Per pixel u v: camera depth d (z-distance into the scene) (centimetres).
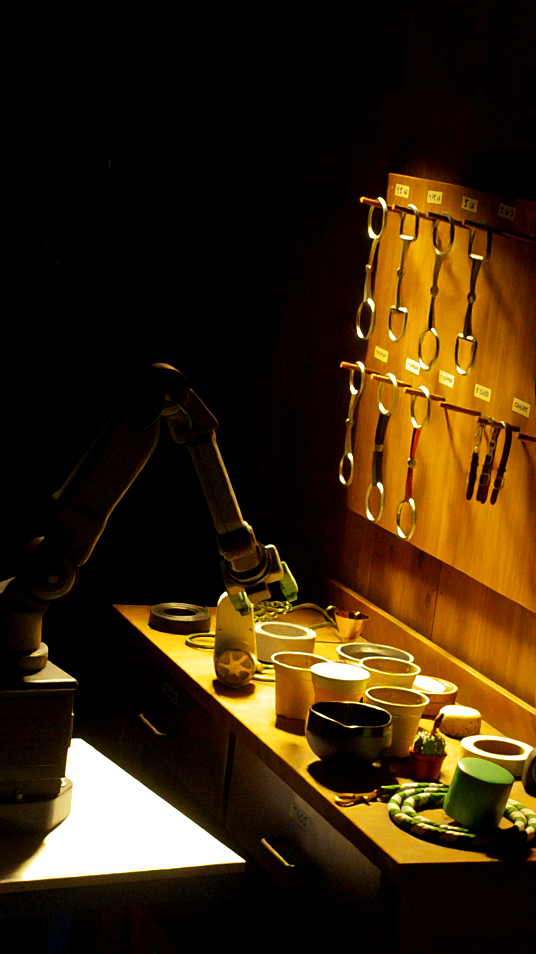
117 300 523.4
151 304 510.0
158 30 515.1
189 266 486.0
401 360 373.9
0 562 449.9
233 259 459.7
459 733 325.8
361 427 388.3
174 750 350.8
